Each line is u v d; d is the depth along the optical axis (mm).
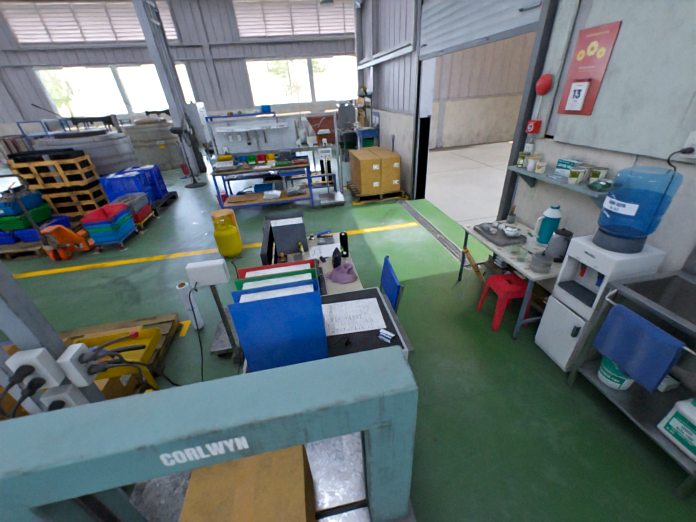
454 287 3151
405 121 5577
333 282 2044
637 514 1468
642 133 1825
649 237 1892
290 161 5431
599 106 2049
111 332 2246
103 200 5714
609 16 1919
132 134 8852
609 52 1939
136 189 5509
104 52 11845
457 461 1705
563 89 2330
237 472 780
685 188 1686
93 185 5525
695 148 1568
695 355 1289
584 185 2095
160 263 4016
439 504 1538
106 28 11437
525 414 1920
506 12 2701
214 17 11901
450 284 3203
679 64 1619
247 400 578
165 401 588
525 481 1605
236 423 540
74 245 4354
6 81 11741
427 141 5157
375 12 6709
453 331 2593
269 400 575
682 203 1708
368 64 7271
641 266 1739
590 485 1576
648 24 1728
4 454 519
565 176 2303
